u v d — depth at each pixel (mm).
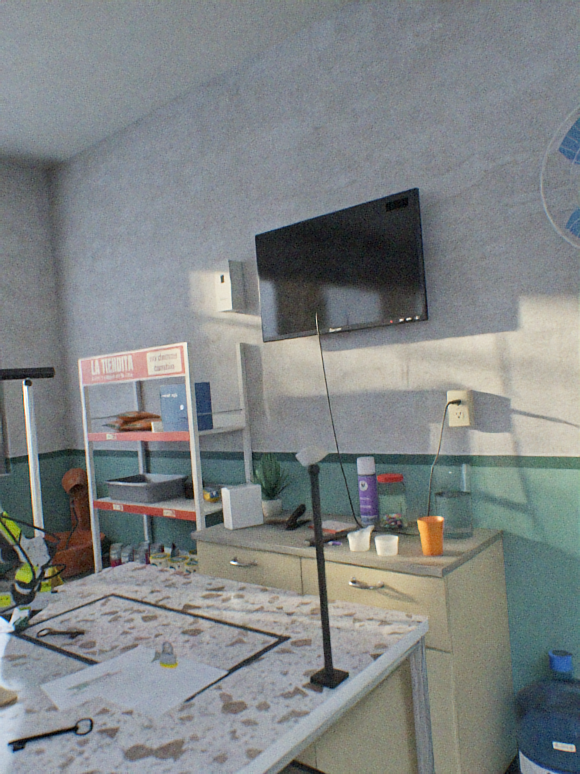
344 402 2336
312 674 1290
